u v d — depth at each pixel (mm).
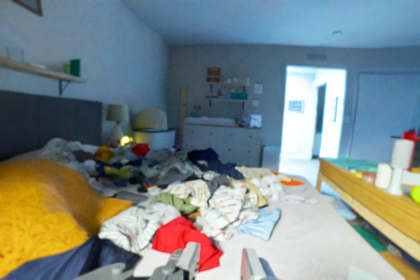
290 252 563
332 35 2592
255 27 2693
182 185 857
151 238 543
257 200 850
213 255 511
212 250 511
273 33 2831
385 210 689
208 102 3639
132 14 2365
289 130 5158
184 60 3651
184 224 570
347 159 1405
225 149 3139
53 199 473
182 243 537
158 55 3228
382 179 758
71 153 1173
